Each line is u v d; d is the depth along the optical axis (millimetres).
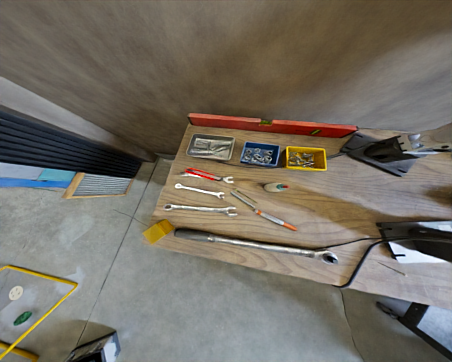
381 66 231
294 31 201
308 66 250
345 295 913
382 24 180
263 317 904
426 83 249
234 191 359
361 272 280
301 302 917
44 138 578
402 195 326
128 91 401
